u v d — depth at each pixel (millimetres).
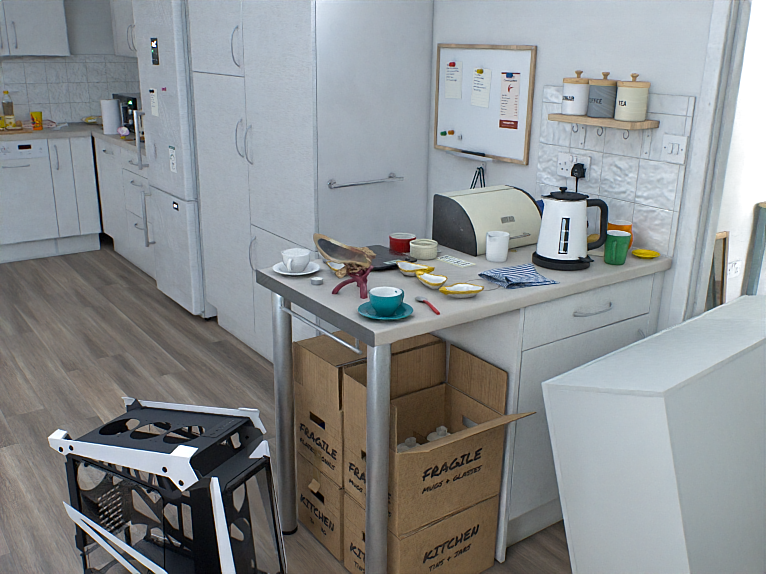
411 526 2115
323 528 2460
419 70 3252
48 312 4500
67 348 3991
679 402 1754
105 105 5226
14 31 5276
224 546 1905
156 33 4028
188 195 4105
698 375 1810
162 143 4240
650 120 2428
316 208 3132
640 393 1756
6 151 5191
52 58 5745
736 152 3720
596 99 2461
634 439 1794
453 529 2225
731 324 2268
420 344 2513
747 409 1958
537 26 2774
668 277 2510
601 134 2531
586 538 1967
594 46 2588
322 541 2483
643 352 2116
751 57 3578
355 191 3223
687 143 2359
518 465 2319
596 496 1915
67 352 3941
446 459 2124
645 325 2529
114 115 5259
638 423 1776
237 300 3925
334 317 1947
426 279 2174
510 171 3012
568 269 2311
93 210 5657
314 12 2893
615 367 2006
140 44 4249
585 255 2344
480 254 2480
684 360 1949
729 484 1884
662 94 2404
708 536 1811
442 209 2540
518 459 2311
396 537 2104
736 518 1899
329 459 2347
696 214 2373
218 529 1893
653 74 2425
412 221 3452
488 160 3015
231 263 3905
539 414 2314
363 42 3053
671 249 2474
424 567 2189
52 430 3165
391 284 2162
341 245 2066
